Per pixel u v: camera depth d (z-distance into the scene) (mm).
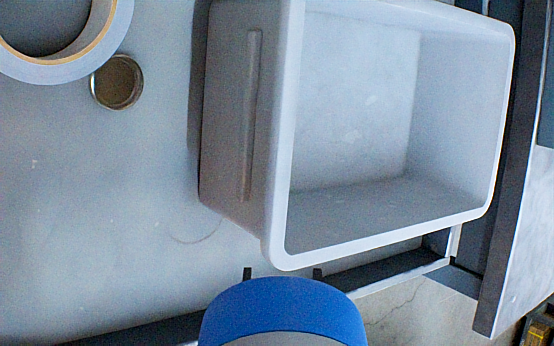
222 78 383
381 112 545
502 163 698
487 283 706
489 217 726
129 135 381
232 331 194
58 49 331
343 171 531
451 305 2505
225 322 202
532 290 767
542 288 800
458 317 2600
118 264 401
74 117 351
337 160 521
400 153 583
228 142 383
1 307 346
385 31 519
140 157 391
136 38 364
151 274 423
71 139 353
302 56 460
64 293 377
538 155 645
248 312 202
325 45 473
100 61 308
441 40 532
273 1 325
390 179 578
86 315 393
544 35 590
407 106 571
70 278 377
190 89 403
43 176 346
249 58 339
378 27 511
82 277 384
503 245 679
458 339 2682
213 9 386
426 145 563
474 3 567
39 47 322
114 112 369
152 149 396
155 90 385
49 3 318
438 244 644
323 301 210
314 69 472
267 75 337
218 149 396
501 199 675
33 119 332
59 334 381
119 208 390
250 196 365
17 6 305
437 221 455
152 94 384
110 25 306
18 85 320
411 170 583
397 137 573
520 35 647
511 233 667
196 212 436
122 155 381
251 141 353
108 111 366
